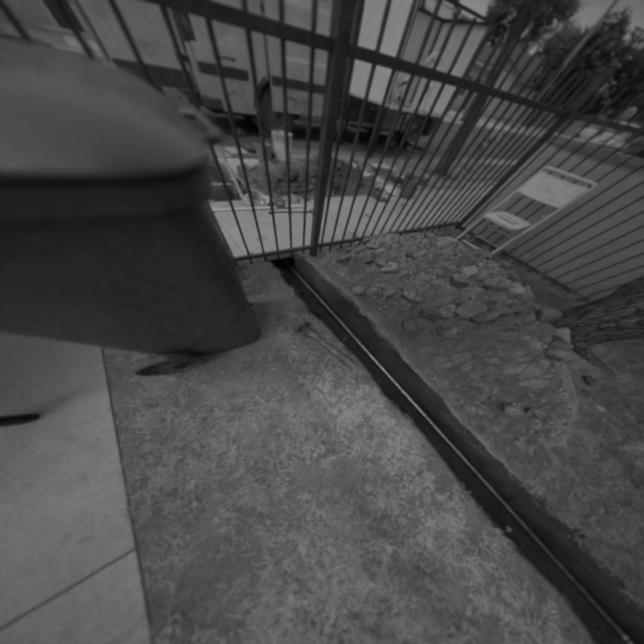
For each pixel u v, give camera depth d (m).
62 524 0.602
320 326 1.212
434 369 1.150
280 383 0.969
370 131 5.239
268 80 2.957
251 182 2.245
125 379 0.872
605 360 1.407
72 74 0.219
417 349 1.217
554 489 0.870
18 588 0.528
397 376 1.360
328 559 0.648
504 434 0.983
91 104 0.189
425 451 0.888
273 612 0.570
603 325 1.154
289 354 1.069
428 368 1.148
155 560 0.593
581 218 1.558
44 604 0.521
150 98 0.274
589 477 0.910
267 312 1.208
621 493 0.897
